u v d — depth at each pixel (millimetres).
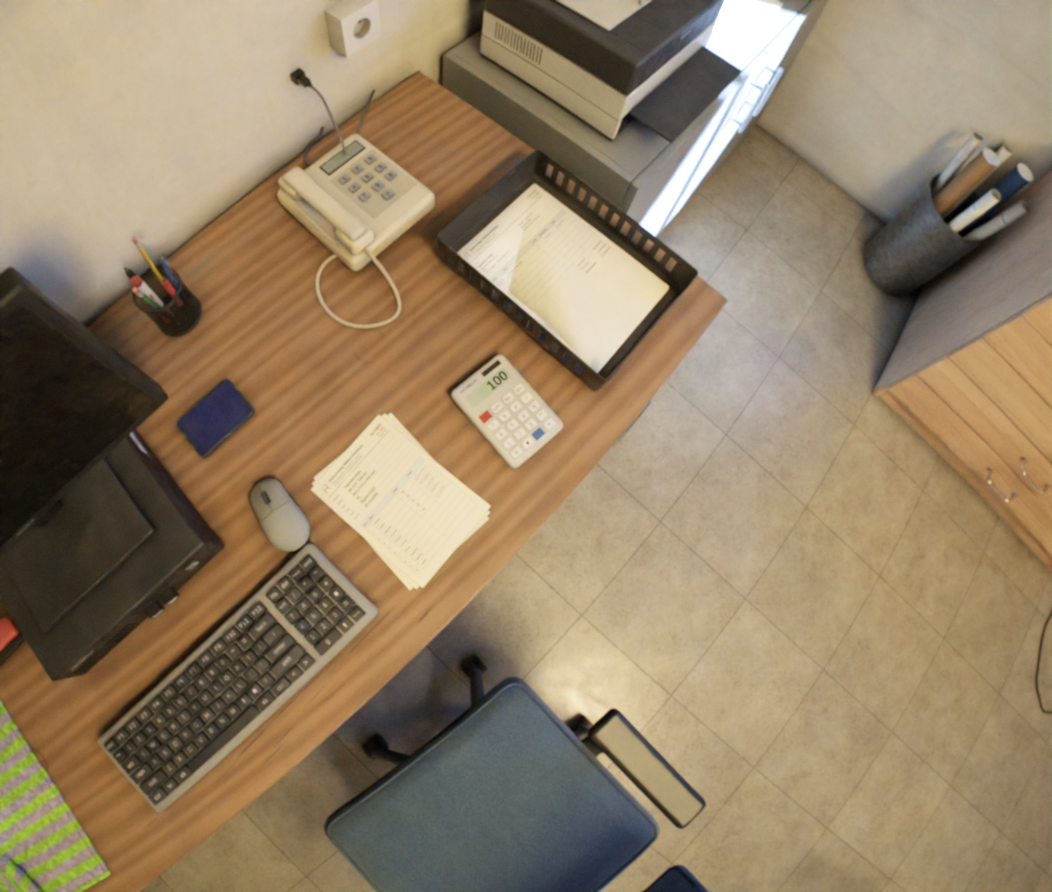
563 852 794
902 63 1444
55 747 652
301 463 836
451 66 1188
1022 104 1197
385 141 1080
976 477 1414
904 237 1571
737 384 1630
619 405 862
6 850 566
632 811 827
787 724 1222
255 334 922
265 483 801
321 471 830
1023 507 1267
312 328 924
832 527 1438
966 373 1233
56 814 605
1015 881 882
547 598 1406
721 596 1383
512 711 913
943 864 966
